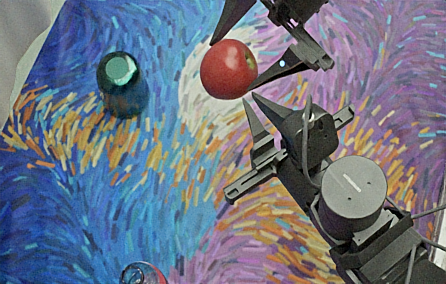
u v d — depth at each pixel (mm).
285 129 538
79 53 932
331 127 543
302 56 635
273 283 773
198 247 795
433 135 884
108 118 882
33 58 1184
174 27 961
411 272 486
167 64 929
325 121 537
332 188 506
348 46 955
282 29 966
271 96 909
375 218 505
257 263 786
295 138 526
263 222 815
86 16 965
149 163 851
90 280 763
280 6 657
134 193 828
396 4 997
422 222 817
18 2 848
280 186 841
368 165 516
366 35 966
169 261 783
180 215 816
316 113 539
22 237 785
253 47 948
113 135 869
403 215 541
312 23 973
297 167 583
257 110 897
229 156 861
